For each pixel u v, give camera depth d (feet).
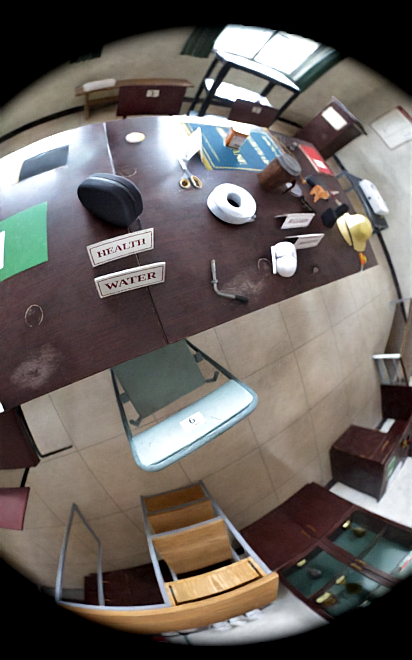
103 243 1.546
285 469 5.287
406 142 3.813
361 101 3.936
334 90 3.827
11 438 1.791
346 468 5.228
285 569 2.550
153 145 1.974
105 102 3.298
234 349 4.906
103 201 1.396
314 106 5.542
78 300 1.650
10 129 1.922
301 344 5.685
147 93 1.897
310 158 3.133
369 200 3.675
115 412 3.853
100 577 1.806
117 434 3.815
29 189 1.381
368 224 2.937
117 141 1.789
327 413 6.006
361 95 3.478
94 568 2.746
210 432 1.935
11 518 0.887
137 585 2.382
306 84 3.645
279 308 5.474
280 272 2.323
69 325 1.608
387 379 7.926
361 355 6.923
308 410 5.677
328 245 2.938
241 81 4.057
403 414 6.449
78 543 2.856
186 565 2.490
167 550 2.432
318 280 2.739
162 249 1.966
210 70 2.522
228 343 4.861
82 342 1.646
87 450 3.523
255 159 2.567
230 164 2.371
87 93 2.336
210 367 4.665
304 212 2.807
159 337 1.908
